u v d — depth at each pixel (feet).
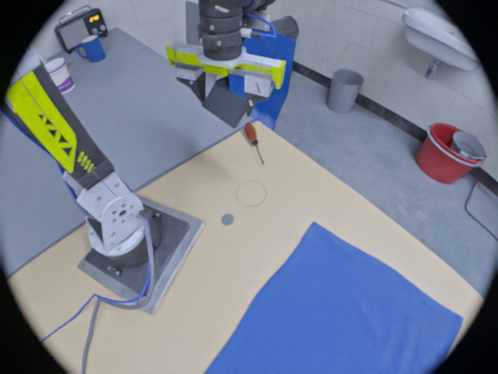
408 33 3.282
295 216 1.486
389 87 5.141
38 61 0.467
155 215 1.381
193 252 1.361
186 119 2.098
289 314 1.141
